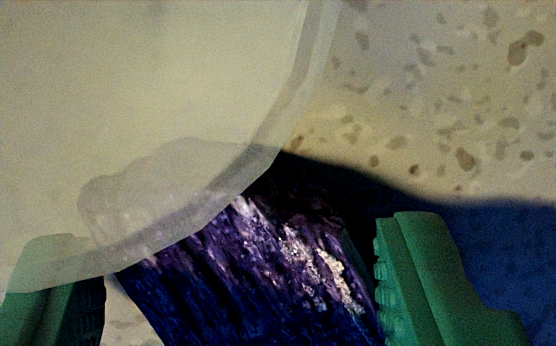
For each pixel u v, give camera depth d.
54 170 0.102
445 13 0.149
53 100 0.114
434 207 0.168
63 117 0.110
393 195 0.166
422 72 0.154
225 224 0.142
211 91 0.097
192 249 0.146
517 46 0.153
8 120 0.110
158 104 0.105
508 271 0.178
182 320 0.153
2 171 0.103
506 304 0.182
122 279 0.148
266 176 0.152
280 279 0.148
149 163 0.097
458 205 0.168
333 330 0.156
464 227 0.171
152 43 0.115
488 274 0.178
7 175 0.102
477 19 0.150
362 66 0.152
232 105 0.092
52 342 0.121
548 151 0.164
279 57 0.085
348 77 0.153
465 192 0.167
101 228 0.093
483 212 0.170
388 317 0.136
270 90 0.085
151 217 0.091
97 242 0.092
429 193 0.166
